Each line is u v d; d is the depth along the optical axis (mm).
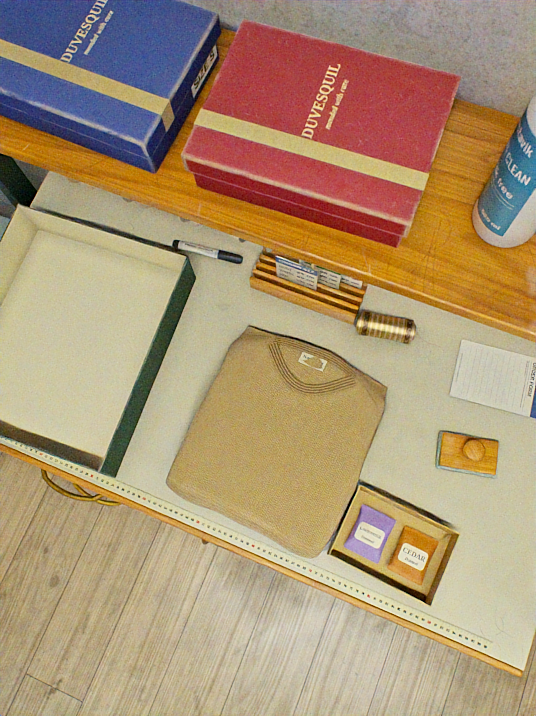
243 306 1166
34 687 1801
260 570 1855
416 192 587
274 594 1834
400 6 608
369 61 629
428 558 1010
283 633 1804
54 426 1120
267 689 1767
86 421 1119
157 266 1194
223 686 1775
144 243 1107
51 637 1835
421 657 1768
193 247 1186
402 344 1130
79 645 1825
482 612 1002
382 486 1064
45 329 1171
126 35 654
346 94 620
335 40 680
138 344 1154
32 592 1872
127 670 1800
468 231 641
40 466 1105
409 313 1145
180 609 1837
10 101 657
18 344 1166
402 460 1074
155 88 634
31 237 1215
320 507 1006
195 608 1836
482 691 1737
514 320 613
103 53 649
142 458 1099
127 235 1219
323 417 1042
